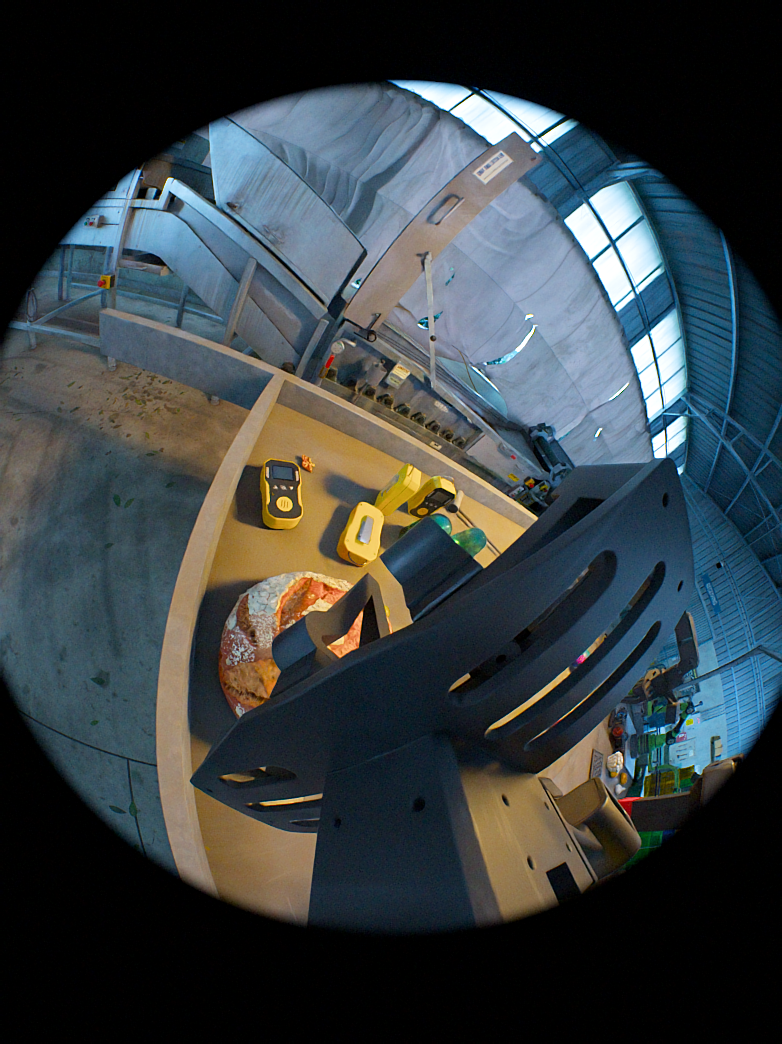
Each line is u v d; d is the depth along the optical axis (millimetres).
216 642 233
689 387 2405
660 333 1865
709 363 1588
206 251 538
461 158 700
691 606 3691
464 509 766
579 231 1152
